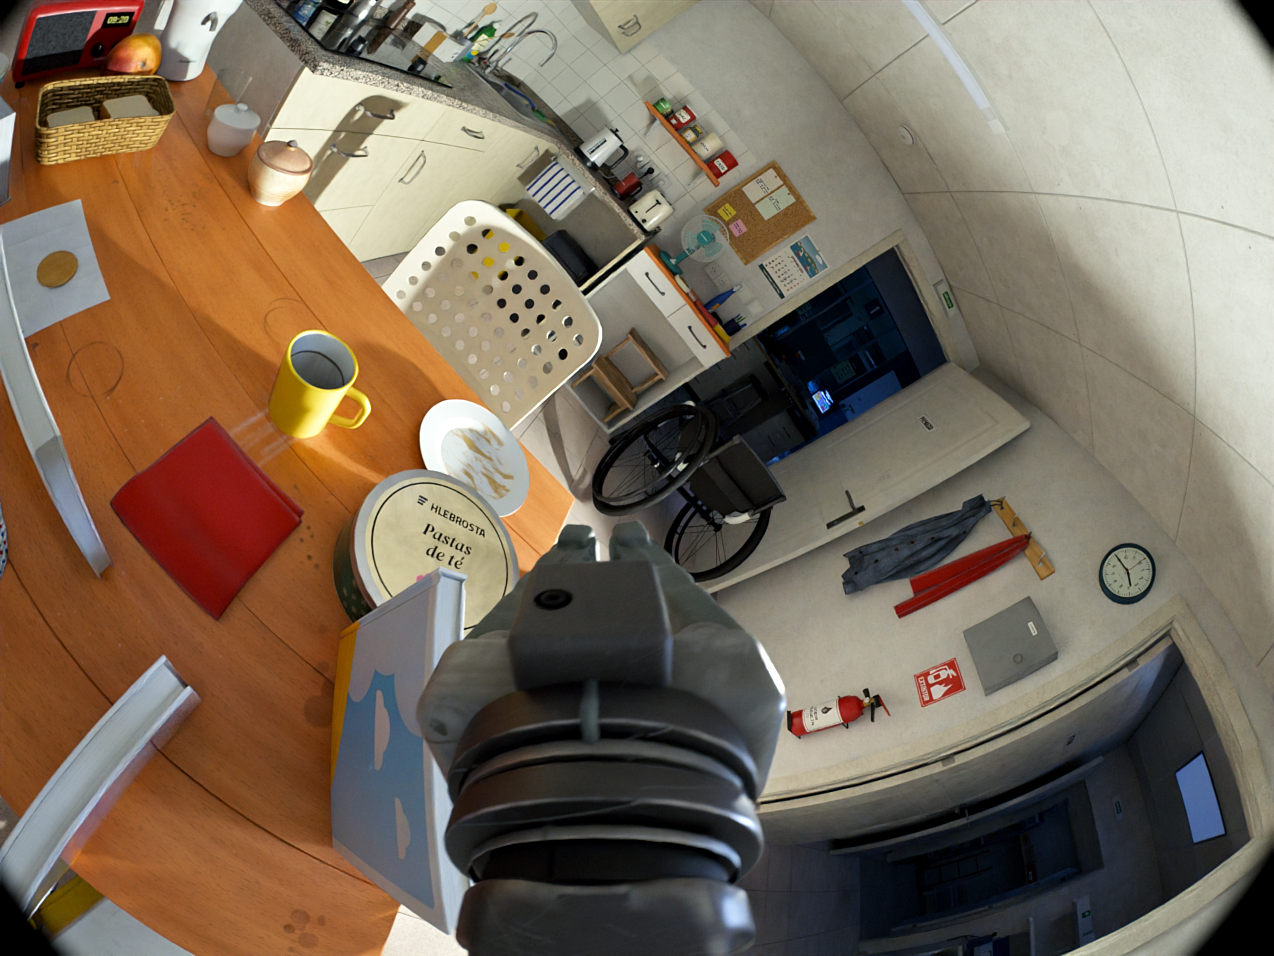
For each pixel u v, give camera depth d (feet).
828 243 6.773
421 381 1.927
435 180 4.363
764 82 5.442
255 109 1.621
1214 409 1.232
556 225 7.501
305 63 1.465
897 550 5.256
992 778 3.361
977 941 2.672
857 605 5.693
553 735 0.217
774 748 0.277
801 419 13.644
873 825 4.500
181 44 0.740
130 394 0.745
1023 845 7.679
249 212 1.363
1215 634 1.142
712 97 5.778
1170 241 1.157
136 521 0.651
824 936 4.515
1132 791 2.880
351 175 3.000
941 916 5.749
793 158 6.103
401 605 0.830
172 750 0.478
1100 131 1.259
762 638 6.508
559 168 5.897
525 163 5.865
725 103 5.799
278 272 1.435
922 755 3.301
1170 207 0.986
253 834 0.514
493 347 3.263
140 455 0.738
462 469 1.862
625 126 6.301
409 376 1.876
